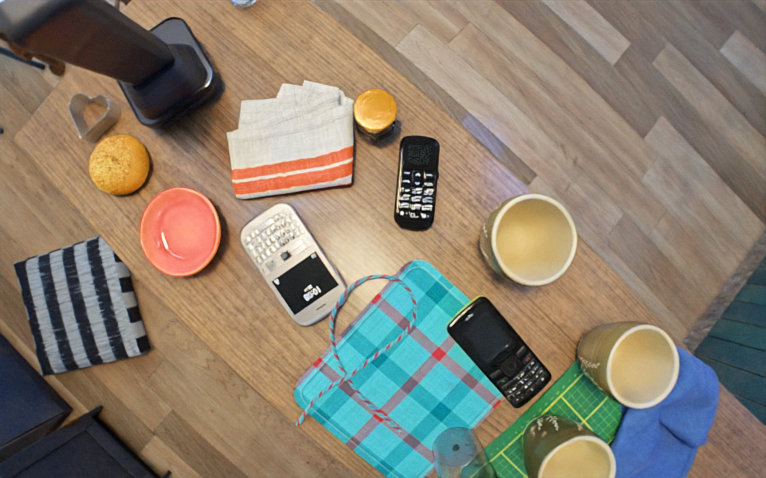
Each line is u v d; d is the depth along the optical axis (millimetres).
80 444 1227
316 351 421
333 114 391
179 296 421
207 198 423
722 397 421
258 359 420
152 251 402
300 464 1455
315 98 401
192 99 393
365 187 424
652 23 1498
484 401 417
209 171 424
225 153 424
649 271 1476
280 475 1453
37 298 1360
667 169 1485
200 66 384
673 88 1492
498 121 1484
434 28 1491
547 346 422
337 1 1491
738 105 1493
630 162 1484
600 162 1484
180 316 421
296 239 407
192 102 398
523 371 401
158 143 424
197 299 421
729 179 1486
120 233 422
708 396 381
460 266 423
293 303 406
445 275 423
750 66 1497
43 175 1472
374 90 376
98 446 1276
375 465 415
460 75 1487
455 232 424
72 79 425
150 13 427
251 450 1455
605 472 340
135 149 400
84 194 423
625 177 1483
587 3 1497
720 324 1334
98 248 1370
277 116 411
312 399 417
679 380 383
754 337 1180
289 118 409
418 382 418
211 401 1458
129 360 1459
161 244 412
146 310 1463
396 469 415
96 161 388
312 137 405
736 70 1496
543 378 401
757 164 1488
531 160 1482
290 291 406
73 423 1266
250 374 420
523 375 401
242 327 421
